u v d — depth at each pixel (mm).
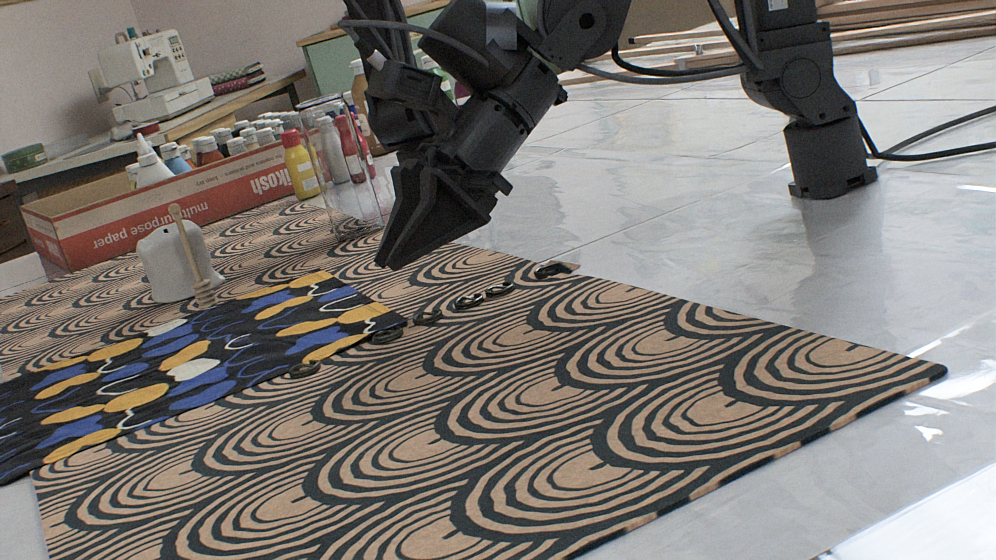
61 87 4562
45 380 1217
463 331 992
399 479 743
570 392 800
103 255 1824
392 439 809
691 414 715
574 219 1266
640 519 612
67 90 4596
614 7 1021
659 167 1389
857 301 824
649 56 2345
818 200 1082
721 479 628
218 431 923
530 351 899
